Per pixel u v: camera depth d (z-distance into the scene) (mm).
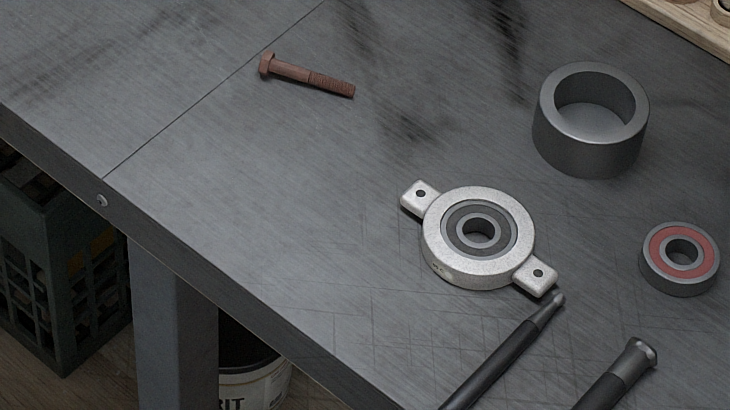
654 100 975
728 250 901
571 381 848
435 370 855
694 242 890
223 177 943
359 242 911
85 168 951
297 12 1030
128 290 1625
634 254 901
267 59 986
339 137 961
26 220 1421
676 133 958
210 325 1098
